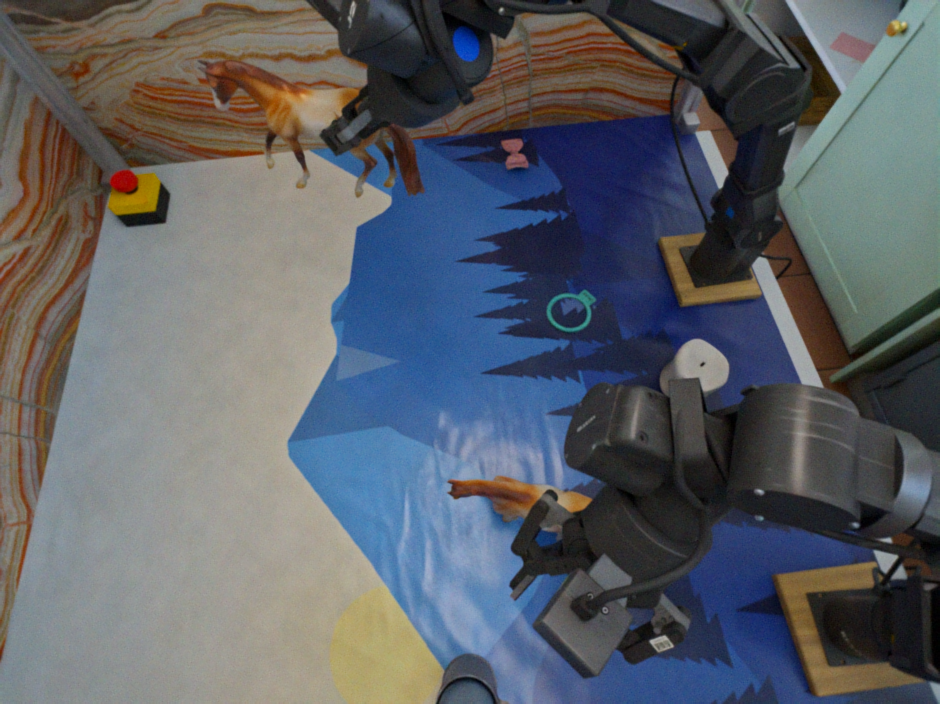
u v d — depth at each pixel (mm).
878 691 602
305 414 759
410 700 606
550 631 299
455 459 726
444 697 453
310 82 861
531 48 853
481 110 950
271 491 712
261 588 660
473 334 810
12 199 727
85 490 717
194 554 679
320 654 627
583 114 985
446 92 408
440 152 976
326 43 806
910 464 236
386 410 759
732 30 424
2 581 645
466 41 386
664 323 812
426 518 693
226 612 649
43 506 709
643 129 992
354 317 827
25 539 685
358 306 835
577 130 994
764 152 577
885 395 1367
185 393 776
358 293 846
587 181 939
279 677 618
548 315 817
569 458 328
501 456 727
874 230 1355
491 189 935
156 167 972
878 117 1308
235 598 656
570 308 827
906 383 1300
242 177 958
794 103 489
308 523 693
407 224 905
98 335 821
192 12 743
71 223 840
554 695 605
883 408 1378
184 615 648
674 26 408
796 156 1762
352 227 904
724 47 421
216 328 823
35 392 729
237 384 781
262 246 890
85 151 895
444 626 638
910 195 1242
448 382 776
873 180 1342
